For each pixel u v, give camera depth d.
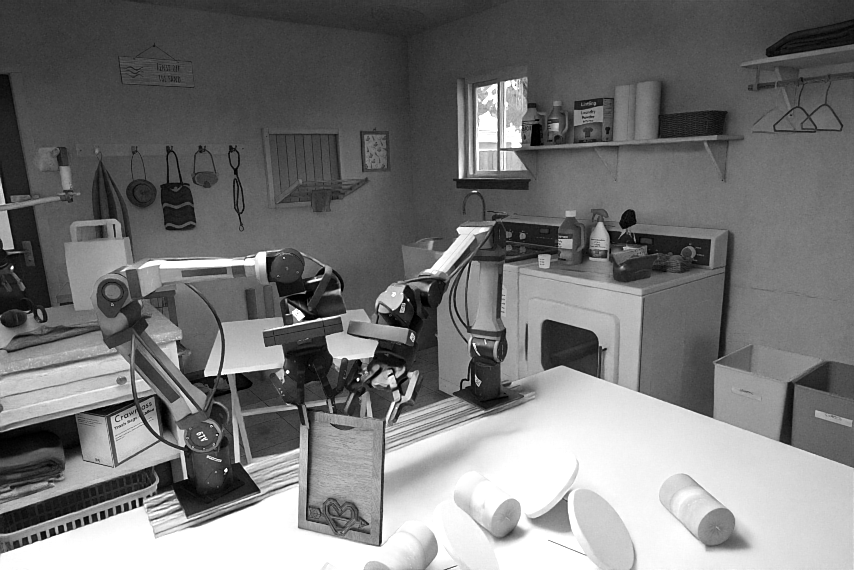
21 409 1.709
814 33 2.062
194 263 0.926
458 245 1.208
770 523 0.918
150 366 0.940
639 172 3.055
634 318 2.305
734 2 2.545
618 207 3.194
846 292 2.375
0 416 1.679
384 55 4.399
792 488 1.012
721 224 2.747
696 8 2.681
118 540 0.930
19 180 3.149
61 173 1.756
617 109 2.905
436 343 4.458
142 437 2.067
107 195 3.323
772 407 2.295
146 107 3.460
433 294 1.093
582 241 2.742
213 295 3.887
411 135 4.660
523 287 2.787
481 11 3.801
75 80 3.222
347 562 0.861
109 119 3.352
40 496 1.809
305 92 4.058
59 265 3.315
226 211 3.851
